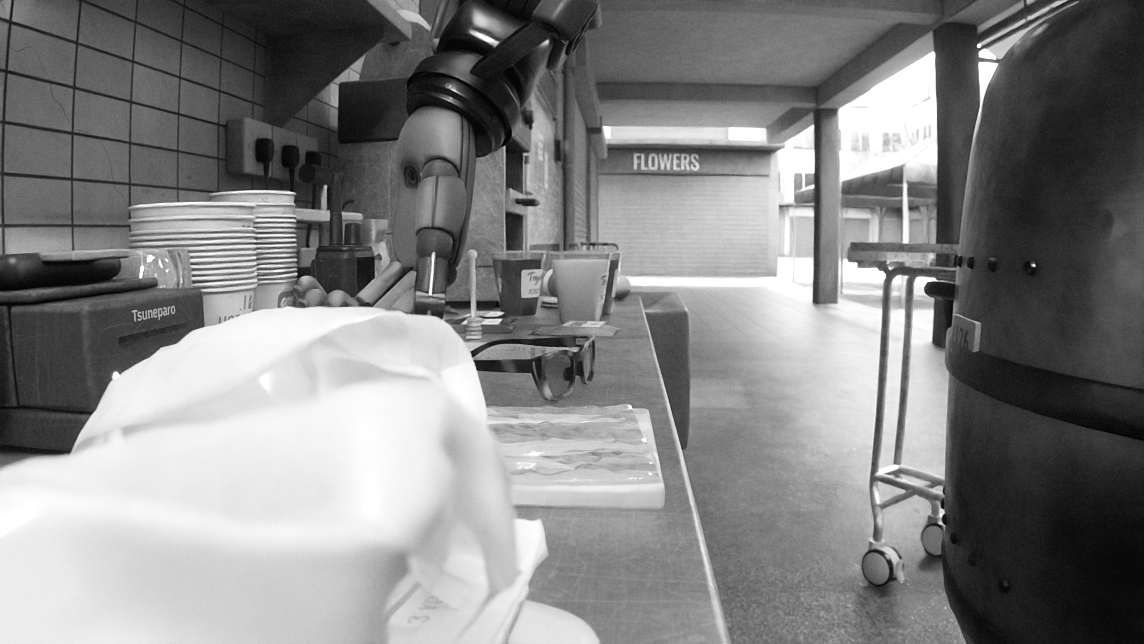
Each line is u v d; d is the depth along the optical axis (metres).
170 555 0.077
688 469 2.767
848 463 2.775
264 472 0.091
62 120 0.597
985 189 0.318
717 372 4.848
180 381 0.220
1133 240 0.220
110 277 0.435
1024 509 0.274
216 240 0.647
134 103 0.714
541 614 0.210
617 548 0.265
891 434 3.179
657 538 0.274
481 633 0.195
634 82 10.103
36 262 0.353
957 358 0.341
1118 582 0.225
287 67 1.037
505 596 0.217
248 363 0.221
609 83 10.150
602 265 0.982
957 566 0.342
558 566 0.250
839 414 3.599
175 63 0.788
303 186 1.198
